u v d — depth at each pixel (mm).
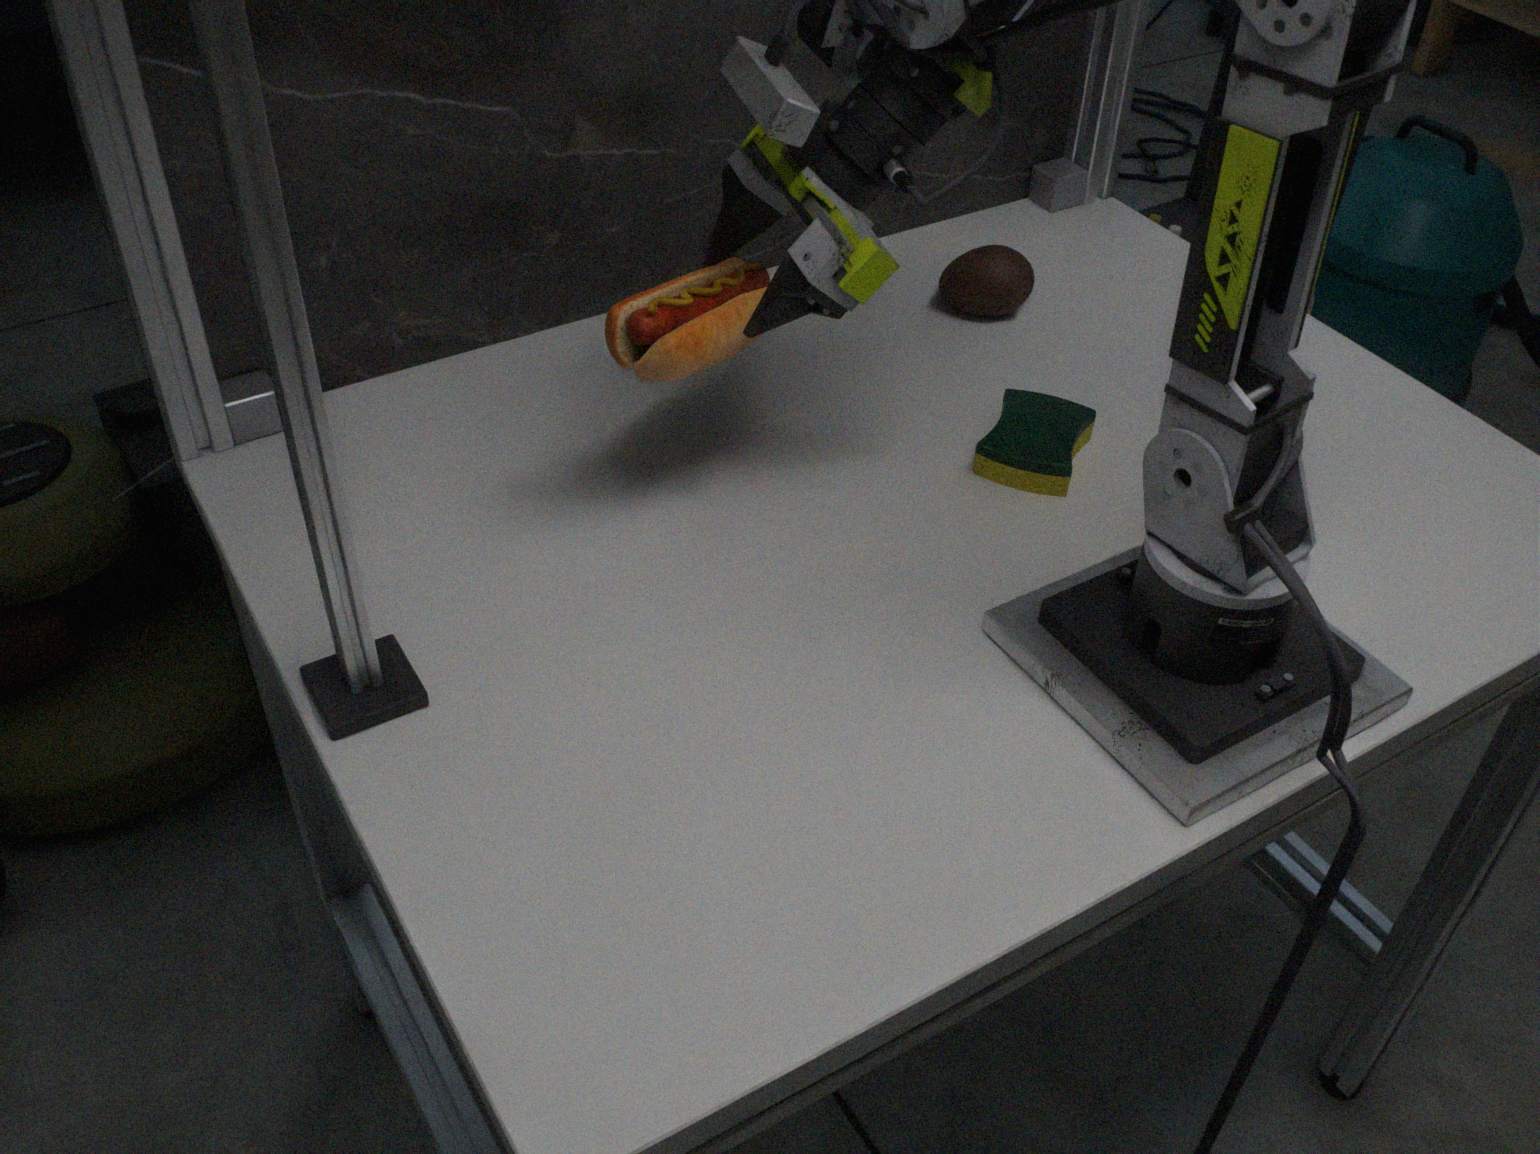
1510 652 899
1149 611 826
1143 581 827
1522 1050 1495
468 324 1127
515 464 1027
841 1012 693
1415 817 1741
